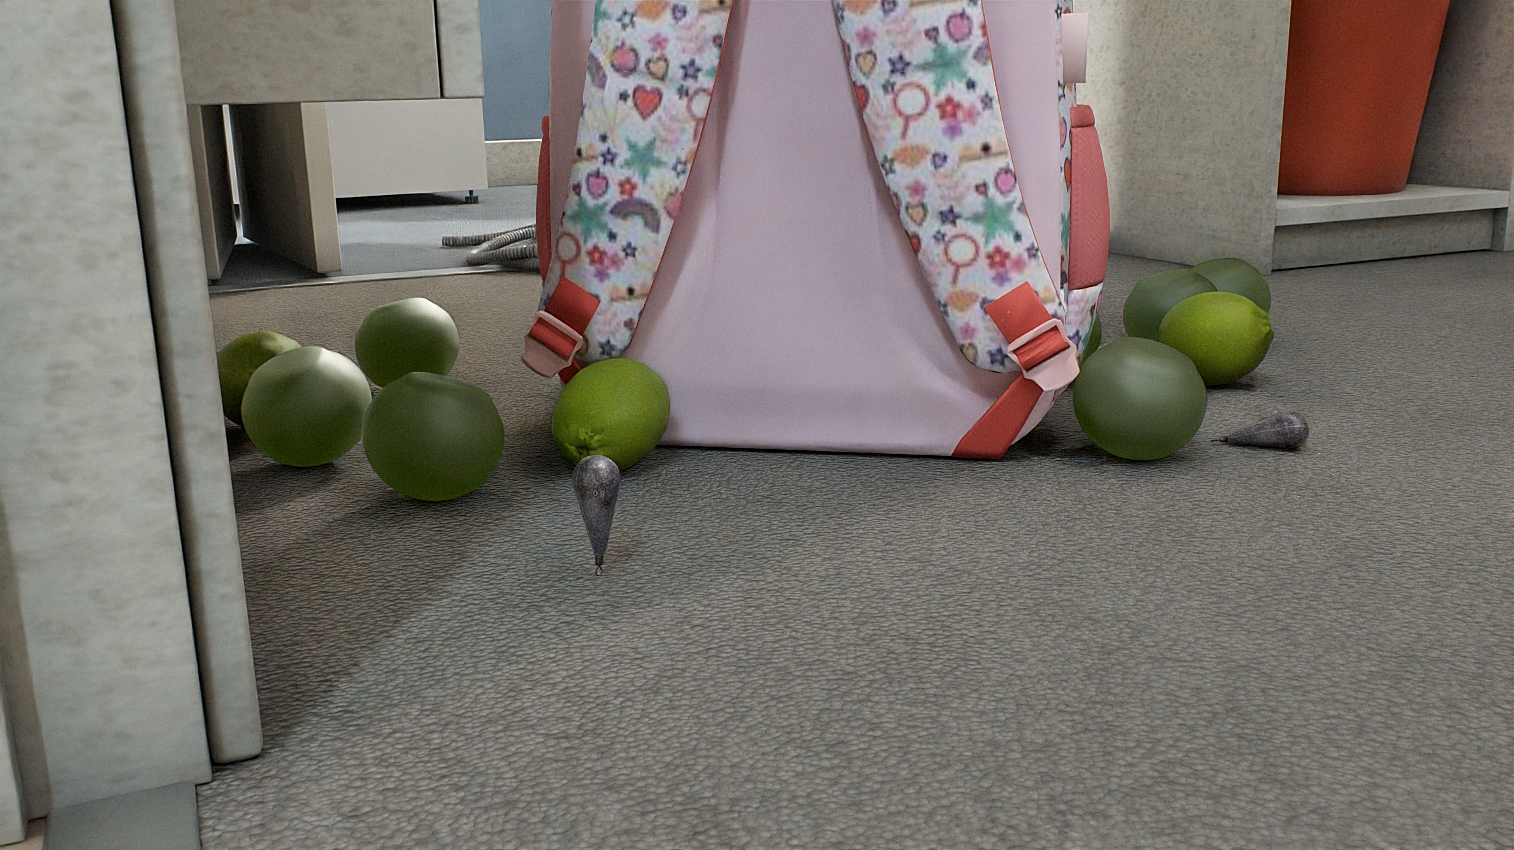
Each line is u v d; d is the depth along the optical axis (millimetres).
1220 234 1409
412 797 398
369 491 703
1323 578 554
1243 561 575
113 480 379
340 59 543
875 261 714
